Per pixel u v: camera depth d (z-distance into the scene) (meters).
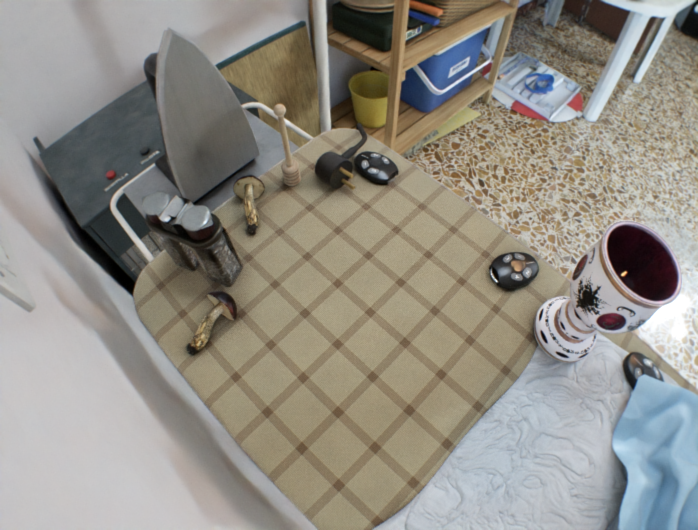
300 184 0.461
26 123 0.757
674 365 1.237
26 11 0.593
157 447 0.298
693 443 0.304
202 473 0.347
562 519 0.295
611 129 1.820
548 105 1.813
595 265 0.268
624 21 2.148
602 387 0.350
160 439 0.321
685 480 0.263
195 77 0.340
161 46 0.305
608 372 0.357
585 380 0.354
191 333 0.375
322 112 1.098
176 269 0.408
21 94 0.704
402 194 0.455
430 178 0.468
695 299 1.364
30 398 0.173
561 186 1.615
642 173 1.680
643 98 1.986
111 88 0.887
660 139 1.814
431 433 0.335
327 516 0.302
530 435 0.332
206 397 0.347
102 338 0.394
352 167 0.452
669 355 1.256
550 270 0.411
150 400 0.388
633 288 0.305
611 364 0.361
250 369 0.360
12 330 0.205
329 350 0.370
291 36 1.201
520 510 0.301
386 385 0.355
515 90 1.862
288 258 0.415
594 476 0.311
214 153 0.425
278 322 0.382
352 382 0.356
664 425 0.318
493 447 0.328
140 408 0.338
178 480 0.280
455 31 1.259
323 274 0.407
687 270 1.428
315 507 0.305
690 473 0.266
